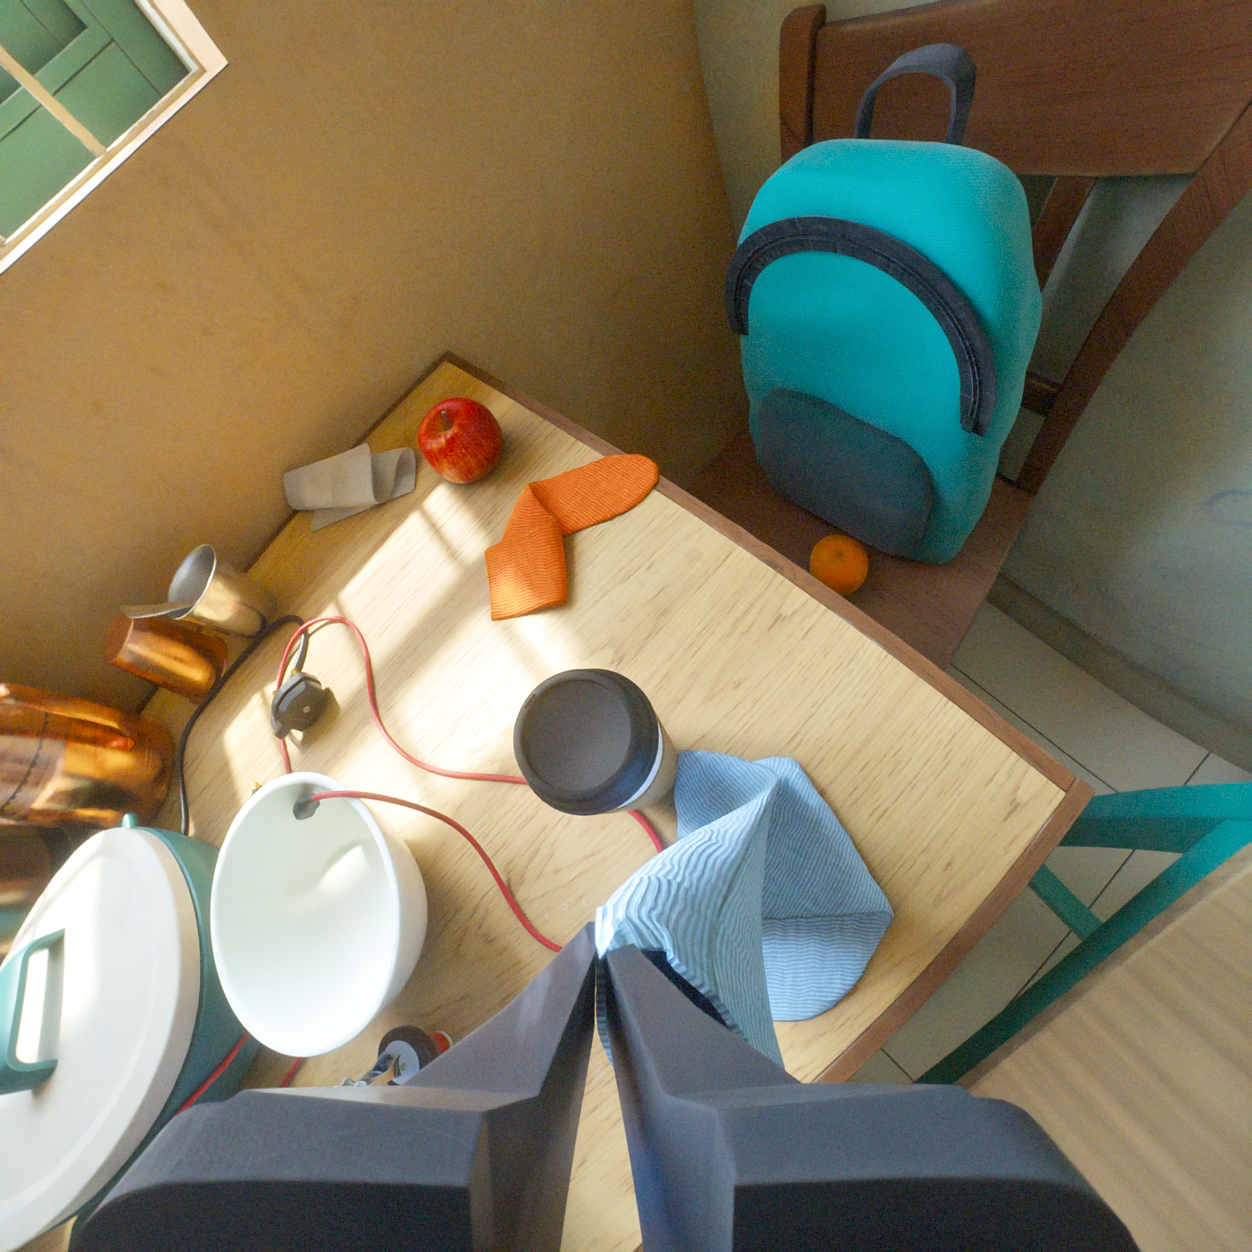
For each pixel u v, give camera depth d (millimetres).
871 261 337
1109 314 389
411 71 379
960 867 244
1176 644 644
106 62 370
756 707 317
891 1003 231
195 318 393
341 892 347
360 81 363
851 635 312
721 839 160
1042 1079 231
